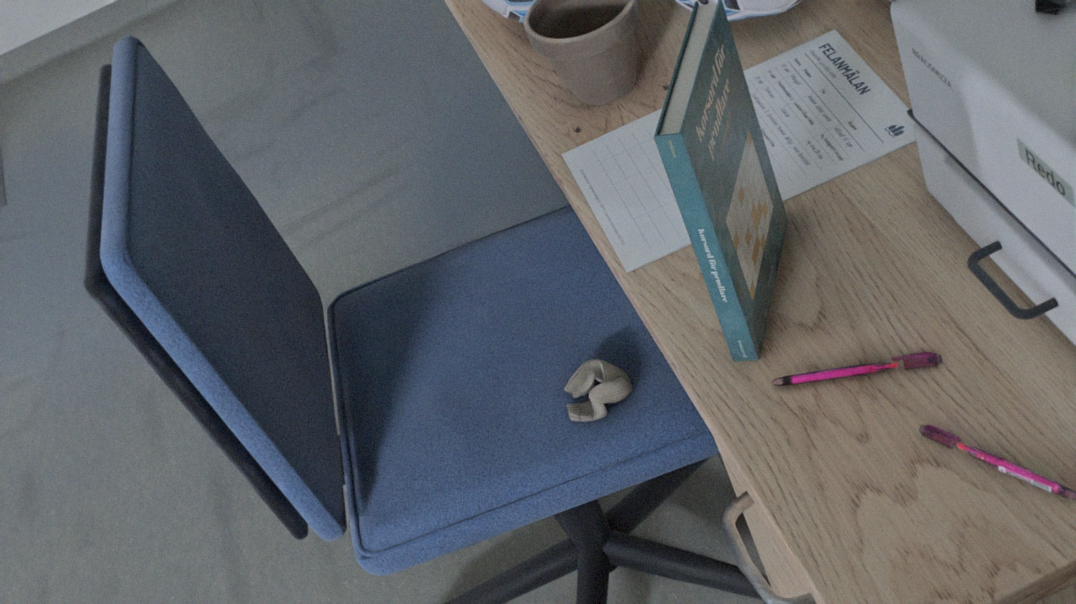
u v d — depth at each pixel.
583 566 2.049
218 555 2.453
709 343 1.350
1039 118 1.111
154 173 1.596
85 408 2.829
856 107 1.513
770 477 1.224
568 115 1.659
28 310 3.114
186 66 3.626
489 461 1.733
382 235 2.915
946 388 1.231
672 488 2.139
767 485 1.219
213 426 1.600
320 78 3.394
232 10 3.752
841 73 1.558
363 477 1.786
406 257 2.844
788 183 1.465
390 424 1.822
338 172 3.112
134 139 1.612
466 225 2.855
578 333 1.840
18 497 2.710
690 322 1.376
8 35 3.815
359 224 2.963
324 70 3.413
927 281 1.320
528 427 1.747
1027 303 1.267
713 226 1.226
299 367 1.780
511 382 1.815
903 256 1.351
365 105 3.257
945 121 1.267
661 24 1.726
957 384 1.231
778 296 1.364
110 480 2.665
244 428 1.587
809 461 1.223
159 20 3.838
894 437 1.213
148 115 1.665
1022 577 1.090
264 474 1.664
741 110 1.317
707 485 2.239
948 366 1.247
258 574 2.397
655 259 1.449
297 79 3.422
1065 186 1.091
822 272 1.368
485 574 2.253
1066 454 1.151
